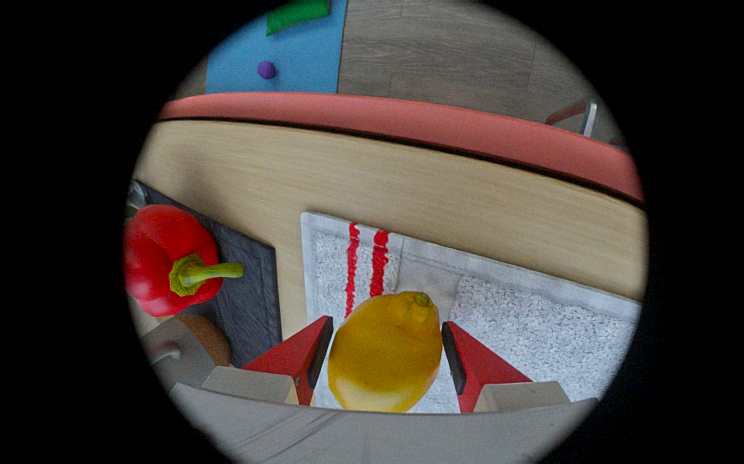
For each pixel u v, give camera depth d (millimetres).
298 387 67
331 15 750
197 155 146
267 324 181
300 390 68
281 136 113
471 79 689
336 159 106
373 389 78
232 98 140
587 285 83
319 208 121
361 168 103
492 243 93
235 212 151
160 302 122
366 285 122
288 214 131
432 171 92
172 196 182
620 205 69
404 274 110
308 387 76
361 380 79
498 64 642
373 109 109
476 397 65
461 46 659
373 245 111
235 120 434
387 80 788
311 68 864
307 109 123
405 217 104
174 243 123
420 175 94
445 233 99
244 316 193
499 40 610
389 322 84
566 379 97
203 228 145
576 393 97
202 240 142
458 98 727
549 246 84
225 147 132
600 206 72
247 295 177
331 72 842
